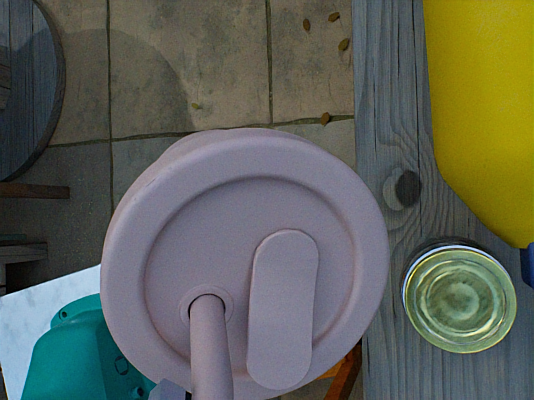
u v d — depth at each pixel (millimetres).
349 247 130
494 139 277
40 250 1603
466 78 290
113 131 1544
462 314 301
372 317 135
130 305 115
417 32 403
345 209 121
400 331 404
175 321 124
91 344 509
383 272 131
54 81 1576
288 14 1335
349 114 1272
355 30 422
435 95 325
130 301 115
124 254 110
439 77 317
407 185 404
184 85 1452
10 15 1655
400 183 406
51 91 1580
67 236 1608
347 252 131
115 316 115
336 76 1284
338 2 1285
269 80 1357
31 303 628
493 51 277
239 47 1387
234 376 131
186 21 1451
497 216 302
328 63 1292
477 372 382
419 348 398
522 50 267
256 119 1366
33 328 626
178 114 1458
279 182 119
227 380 96
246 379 131
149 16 1500
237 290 126
